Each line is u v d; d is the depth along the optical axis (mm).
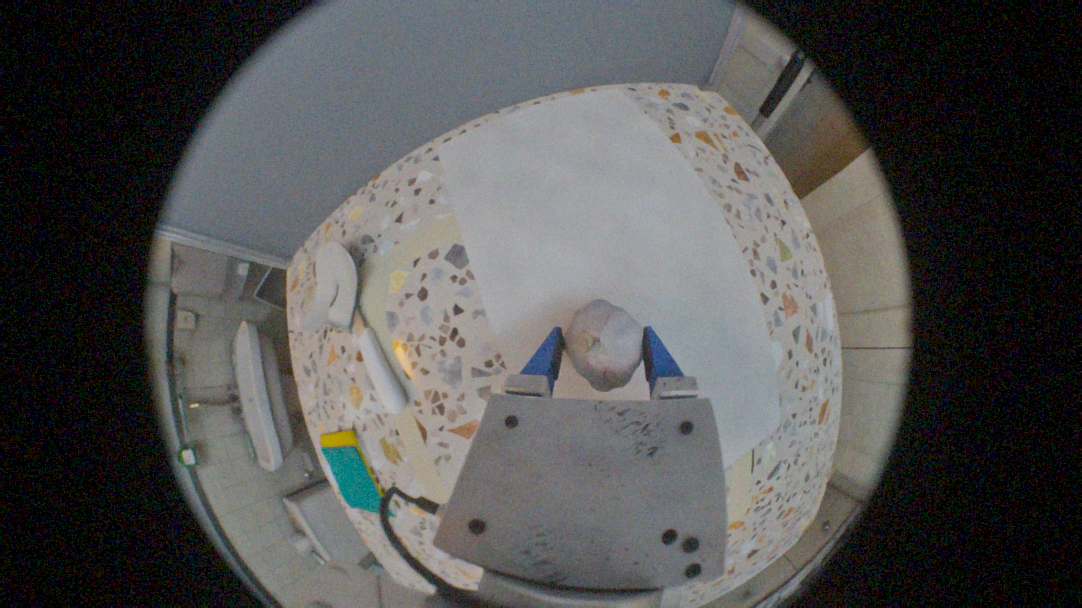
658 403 91
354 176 278
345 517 629
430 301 267
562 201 242
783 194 185
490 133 266
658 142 225
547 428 95
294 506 414
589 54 181
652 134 227
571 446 86
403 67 141
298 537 349
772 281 193
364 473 263
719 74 155
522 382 124
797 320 180
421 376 264
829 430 137
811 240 172
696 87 216
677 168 220
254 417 456
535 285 242
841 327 216
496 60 178
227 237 157
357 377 284
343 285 288
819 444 142
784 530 128
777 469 167
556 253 240
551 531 60
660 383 104
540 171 249
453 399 255
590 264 234
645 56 173
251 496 280
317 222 318
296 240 317
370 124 203
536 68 204
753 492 173
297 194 228
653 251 223
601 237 233
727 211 210
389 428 270
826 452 130
